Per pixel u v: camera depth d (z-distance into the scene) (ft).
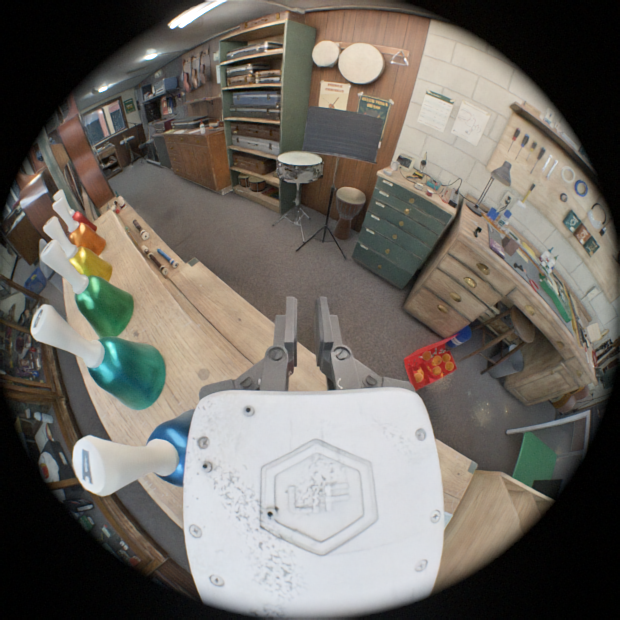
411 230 4.126
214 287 2.044
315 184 6.633
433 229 3.742
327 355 0.370
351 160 5.187
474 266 3.057
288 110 4.129
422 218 3.753
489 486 0.984
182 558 1.594
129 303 0.653
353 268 6.052
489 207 3.518
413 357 4.561
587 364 1.553
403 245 4.533
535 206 2.498
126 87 5.745
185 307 1.890
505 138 2.107
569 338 1.885
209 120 6.713
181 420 0.378
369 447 0.196
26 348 2.443
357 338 4.868
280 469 0.176
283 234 6.614
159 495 0.349
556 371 2.418
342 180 5.891
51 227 0.372
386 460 0.183
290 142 5.097
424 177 3.988
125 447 0.180
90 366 0.326
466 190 3.693
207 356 0.619
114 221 0.989
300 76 3.408
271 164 6.305
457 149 3.158
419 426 0.214
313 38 2.470
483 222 3.257
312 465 0.184
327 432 0.211
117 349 0.404
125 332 0.618
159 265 2.772
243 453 0.187
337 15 1.669
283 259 6.012
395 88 2.894
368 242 5.175
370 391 0.254
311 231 6.804
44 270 2.492
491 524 0.599
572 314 2.124
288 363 0.357
